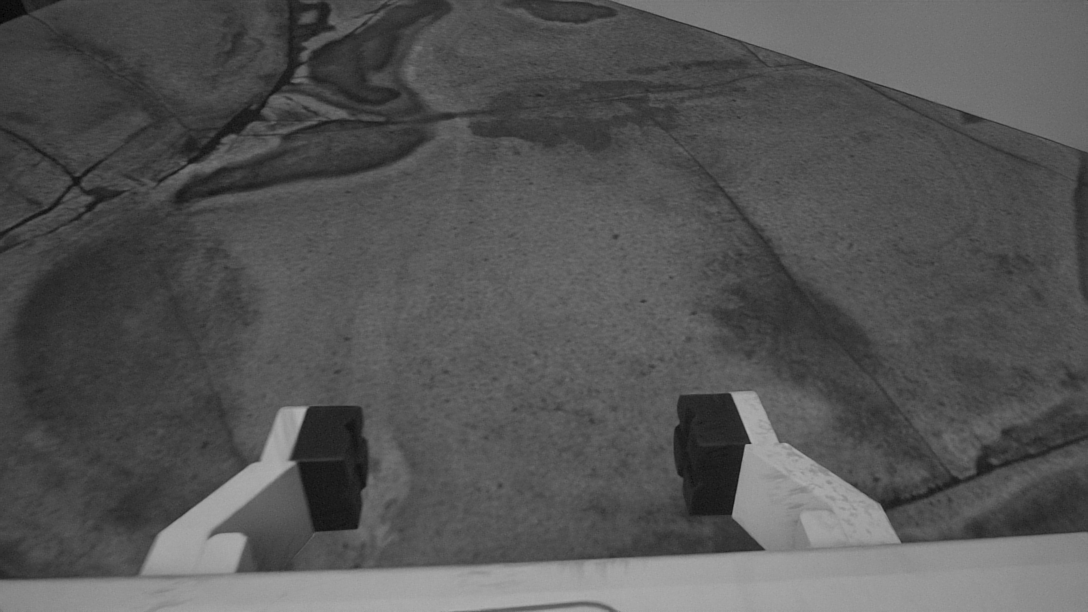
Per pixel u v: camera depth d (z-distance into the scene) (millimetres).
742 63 587
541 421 345
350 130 503
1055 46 493
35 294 389
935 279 422
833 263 428
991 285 420
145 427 335
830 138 518
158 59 561
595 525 310
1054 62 499
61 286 393
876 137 521
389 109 522
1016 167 503
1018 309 408
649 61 583
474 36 602
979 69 527
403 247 424
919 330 394
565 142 502
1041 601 97
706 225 447
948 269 428
